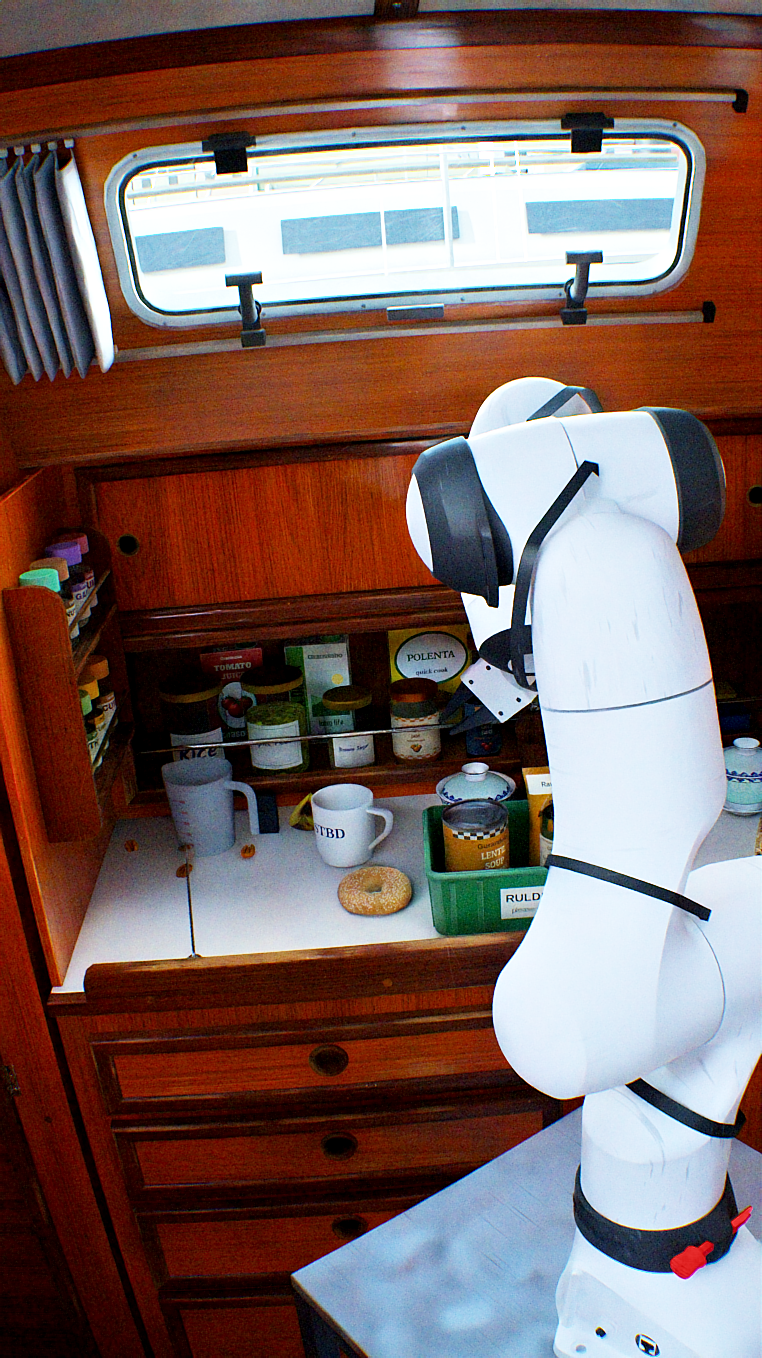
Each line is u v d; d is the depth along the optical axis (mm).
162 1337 1473
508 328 1283
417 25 1004
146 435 1373
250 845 1561
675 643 690
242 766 1771
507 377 1351
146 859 1541
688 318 1285
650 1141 768
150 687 1897
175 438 1381
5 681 1170
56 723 1233
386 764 1742
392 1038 1286
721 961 725
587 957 697
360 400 1362
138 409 1342
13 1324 1469
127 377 1305
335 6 965
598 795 707
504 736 1808
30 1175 1356
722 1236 787
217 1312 1439
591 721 699
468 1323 881
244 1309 1439
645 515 760
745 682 1912
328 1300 914
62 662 1210
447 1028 1277
